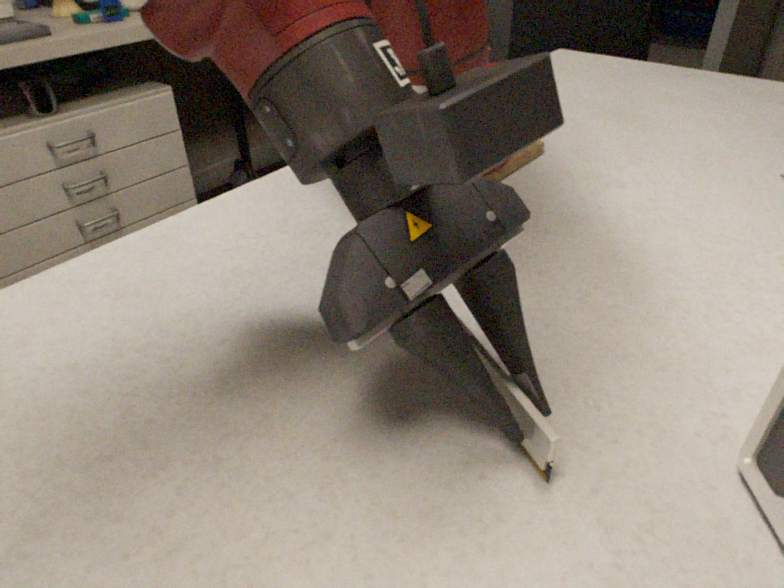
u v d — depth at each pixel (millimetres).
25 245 1432
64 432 361
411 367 405
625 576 282
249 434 358
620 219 577
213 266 516
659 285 483
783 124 790
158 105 1569
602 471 332
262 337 434
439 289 321
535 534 301
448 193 321
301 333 438
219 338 434
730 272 497
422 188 316
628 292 475
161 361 414
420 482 328
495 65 258
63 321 453
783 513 287
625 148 727
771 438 304
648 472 332
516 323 331
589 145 737
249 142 2531
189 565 290
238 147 2495
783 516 287
